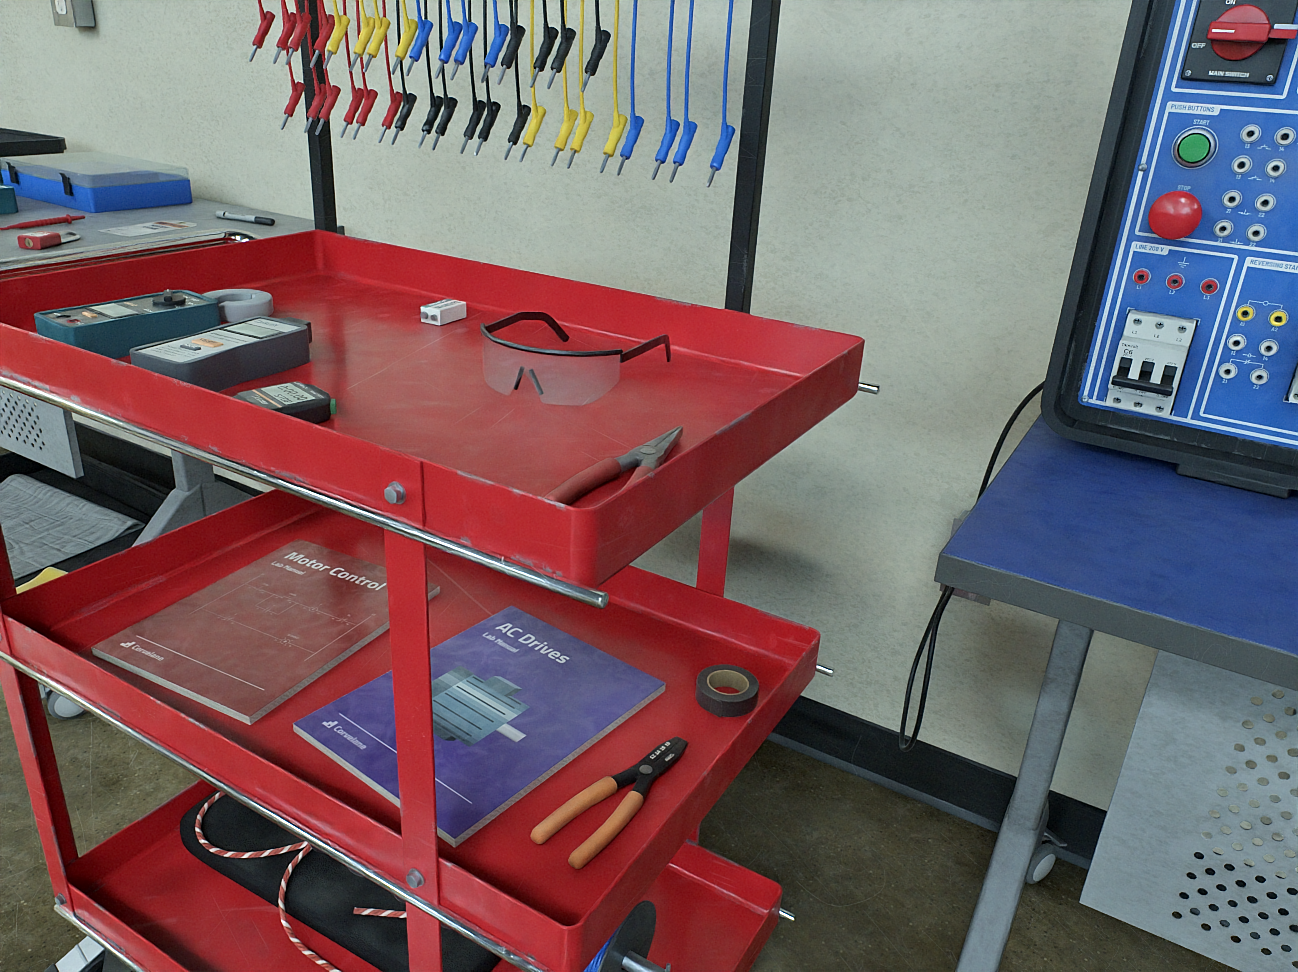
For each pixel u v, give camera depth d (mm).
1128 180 854
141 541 1678
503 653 1018
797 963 1282
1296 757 775
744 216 914
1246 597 692
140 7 1929
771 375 937
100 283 984
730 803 1545
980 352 1310
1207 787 819
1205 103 806
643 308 995
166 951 1087
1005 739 1475
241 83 1854
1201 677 793
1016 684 1437
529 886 753
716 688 998
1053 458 915
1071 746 1424
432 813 688
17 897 1309
